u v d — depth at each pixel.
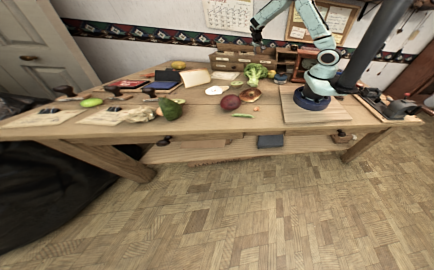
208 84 0.593
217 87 0.562
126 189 0.626
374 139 0.653
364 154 0.972
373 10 0.779
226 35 0.770
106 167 0.490
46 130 0.301
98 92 0.449
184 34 0.737
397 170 0.885
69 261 0.438
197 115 0.404
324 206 0.657
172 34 0.730
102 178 0.577
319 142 0.857
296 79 0.712
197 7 0.660
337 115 0.472
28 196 0.407
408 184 0.807
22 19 0.503
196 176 0.711
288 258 0.497
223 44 0.784
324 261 0.501
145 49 0.766
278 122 0.418
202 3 0.651
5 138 0.282
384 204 0.695
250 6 0.680
